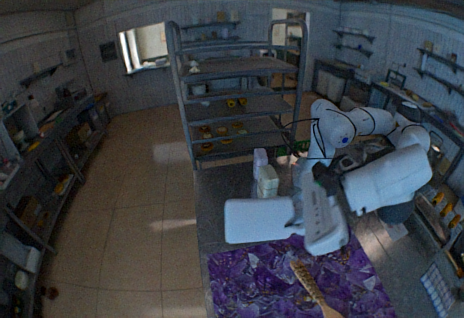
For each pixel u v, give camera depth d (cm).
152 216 165.1
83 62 276.1
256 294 45.7
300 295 43.8
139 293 105.4
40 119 169.3
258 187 72.3
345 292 41.5
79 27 227.7
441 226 43.9
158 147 259.2
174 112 356.4
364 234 57.0
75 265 113.1
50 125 157.3
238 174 88.4
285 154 148.9
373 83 234.3
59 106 191.3
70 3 159.3
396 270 41.9
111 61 298.4
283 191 78.5
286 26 81.6
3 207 64.4
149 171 217.9
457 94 116.1
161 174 212.9
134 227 154.2
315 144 66.2
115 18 245.6
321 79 383.2
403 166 21.7
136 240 143.3
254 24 315.4
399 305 31.1
